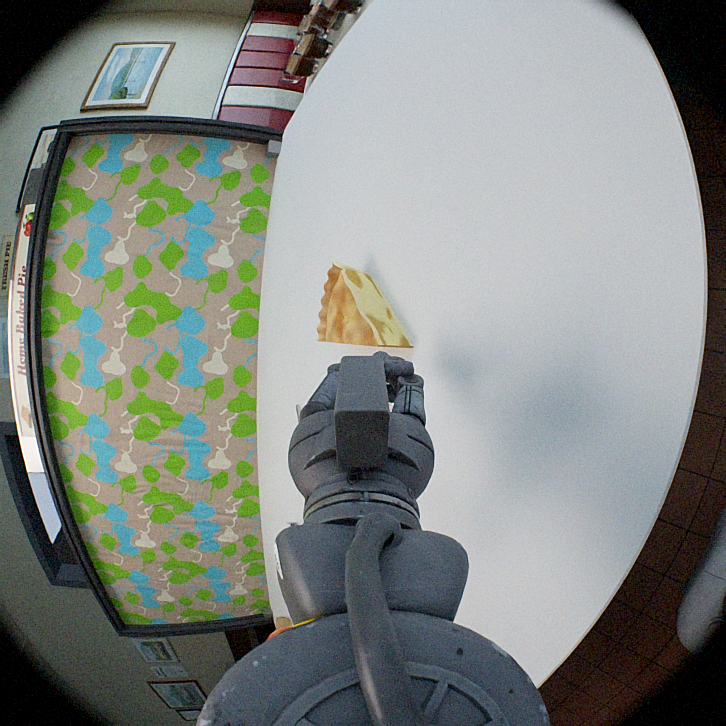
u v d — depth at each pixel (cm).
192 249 69.0
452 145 17.3
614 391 9.9
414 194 21.5
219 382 78.6
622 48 5.5
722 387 39.2
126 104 84.1
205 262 71.3
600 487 10.1
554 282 12.3
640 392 8.8
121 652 111.5
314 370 40.7
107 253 58.3
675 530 45.2
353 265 30.6
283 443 56.9
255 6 86.9
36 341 49.8
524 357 14.1
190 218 66.9
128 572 70.4
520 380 14.3
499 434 15.4
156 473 73.2
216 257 72.4
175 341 71.3
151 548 74.1
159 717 121.6
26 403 56.3
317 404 12.8
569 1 6.2
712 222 36.7
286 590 6.4
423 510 20.8
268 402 68.8
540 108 11.0
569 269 11.6
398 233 23.5
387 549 6.0
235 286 76.2
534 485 13.2
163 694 124.5
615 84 6.9
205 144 63.5
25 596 78.5
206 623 84.7
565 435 11.9
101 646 104.1
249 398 83.3
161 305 68.0
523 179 13.1
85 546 62.5
